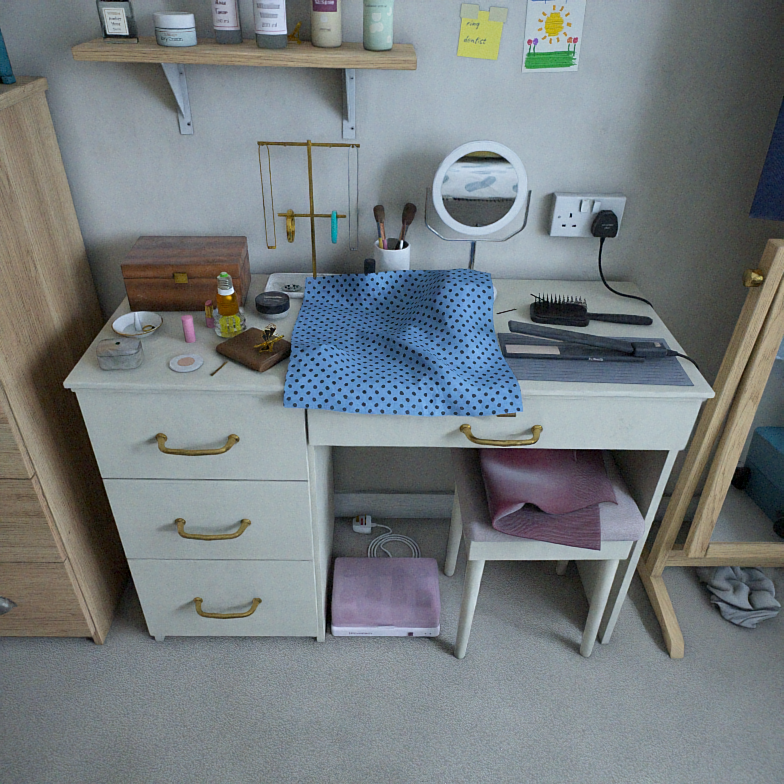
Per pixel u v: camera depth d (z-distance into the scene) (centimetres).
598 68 122.0
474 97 124.6
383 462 177.4
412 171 132.5
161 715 138.2
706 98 125.3
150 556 132.7
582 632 157.9
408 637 155.4
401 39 118.8
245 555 132.9
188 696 141.8
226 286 115.6
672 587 169.8
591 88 124.0
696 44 119.9
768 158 110.9
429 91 123.9
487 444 111.2
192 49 105.4
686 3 116.1
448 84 123.3
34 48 118.9
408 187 134.4
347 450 174.8
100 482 148.6
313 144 123.6
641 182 134.4
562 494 128.6
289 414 112.4
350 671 147.7
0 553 130.2
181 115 125.4
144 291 124.8
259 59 105.2
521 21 117.4
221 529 128.5
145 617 144.2
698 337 156.0
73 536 135.7
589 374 112.5
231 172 132.2
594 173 133.2
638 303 136.6
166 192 134.3
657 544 161.2
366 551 177.0
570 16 116.9
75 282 134.8
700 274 146.5
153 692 142.3
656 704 143.3
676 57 121.1
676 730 138.6
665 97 125.1
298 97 124.2
